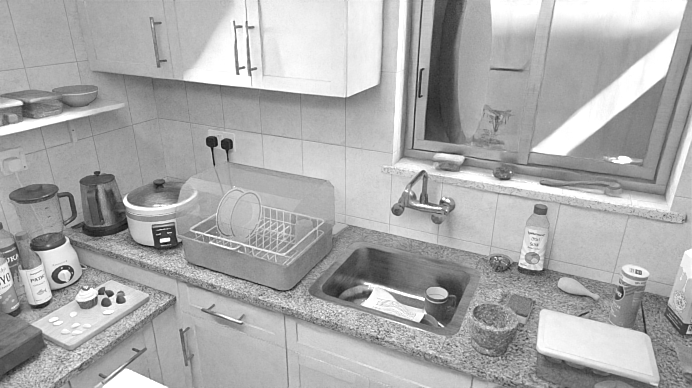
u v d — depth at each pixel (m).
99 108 1.734
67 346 1.439
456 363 1.243
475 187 1.663
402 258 1.750
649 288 1.542
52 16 1.733
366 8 1.474
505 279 1.603
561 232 1.603
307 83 1.481
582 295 1.522
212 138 2.100
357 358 1.440
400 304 1.738
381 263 1.798
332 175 1.929
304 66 1.473
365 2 1.460
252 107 1.986
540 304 1.476
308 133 1.909
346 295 1.684
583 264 1.608
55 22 1.747
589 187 1.607
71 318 1.555
